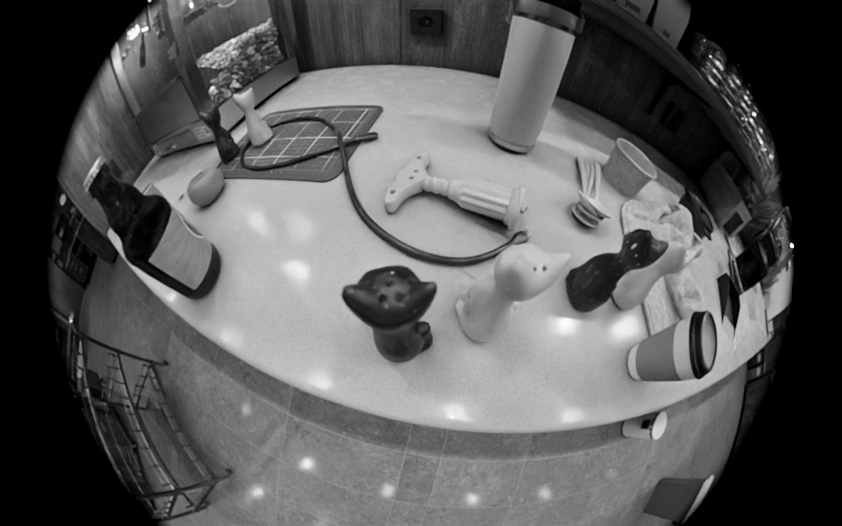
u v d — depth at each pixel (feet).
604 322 0.623
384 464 2.508
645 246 0.356
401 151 0.969
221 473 1.825
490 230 0.779
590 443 2.449
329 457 2.489
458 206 0.824
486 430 0.494
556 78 0.608
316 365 0.562
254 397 2.806
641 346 0.499
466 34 1.279
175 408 2.233
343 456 2.524
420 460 2.562
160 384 1.999
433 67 1.635
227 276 0.670
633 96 1.140
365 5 1.087
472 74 1.580
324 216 0.794
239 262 0.699
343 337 0.604
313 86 1.460
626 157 0.783
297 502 1.928
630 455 2.065
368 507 2.073
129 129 0.726
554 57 0.520
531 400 0.524
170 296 0.606
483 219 0.800
